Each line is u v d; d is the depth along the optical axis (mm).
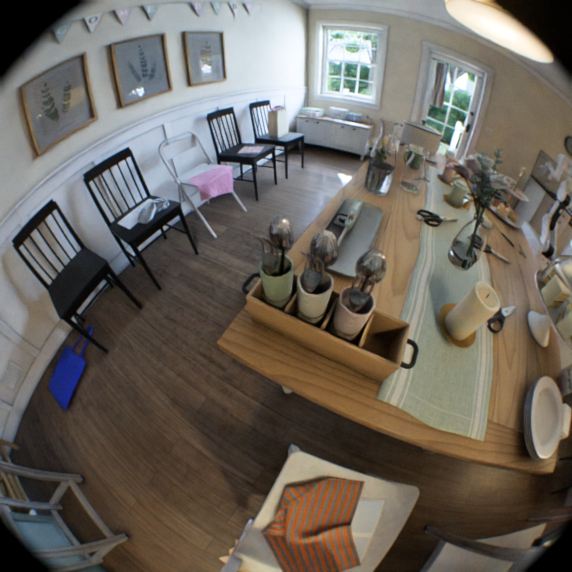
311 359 373
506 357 345
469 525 461
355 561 289
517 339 367
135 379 1042
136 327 1236
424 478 727
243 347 386
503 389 304
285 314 337
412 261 509
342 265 492
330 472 477
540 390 245
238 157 1687
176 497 695
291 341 393
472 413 289
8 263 574
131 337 1194
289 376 356
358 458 837
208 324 1258
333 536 353
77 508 463
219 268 1509
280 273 358
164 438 872
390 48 1375
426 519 578
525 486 452
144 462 780
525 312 412
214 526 625
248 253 1589
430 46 1042
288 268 347
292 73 2001
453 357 360
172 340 1194
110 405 933
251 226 1776
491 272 499
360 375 354
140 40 506
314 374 358
